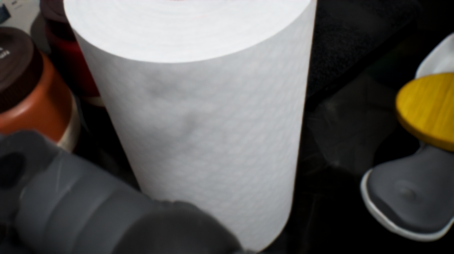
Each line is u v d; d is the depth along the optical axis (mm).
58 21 367
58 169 61
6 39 361
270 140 222
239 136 207
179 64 167
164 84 177
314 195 353
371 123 390
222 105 187
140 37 180
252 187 249
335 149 378
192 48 170
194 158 218
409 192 282
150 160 237
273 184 262
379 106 401
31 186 61
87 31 188
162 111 193
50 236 55
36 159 64
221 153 215
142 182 282
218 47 168
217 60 166
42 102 348
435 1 485
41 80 354
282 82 194
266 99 195
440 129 309
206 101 184
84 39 186
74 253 53
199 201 255
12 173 63
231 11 182
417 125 317
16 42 356
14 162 65
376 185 281
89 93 419
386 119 391
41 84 351
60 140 378
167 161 228
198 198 252
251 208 268
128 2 198
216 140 206
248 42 167
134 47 176
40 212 57
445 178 287
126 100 200
